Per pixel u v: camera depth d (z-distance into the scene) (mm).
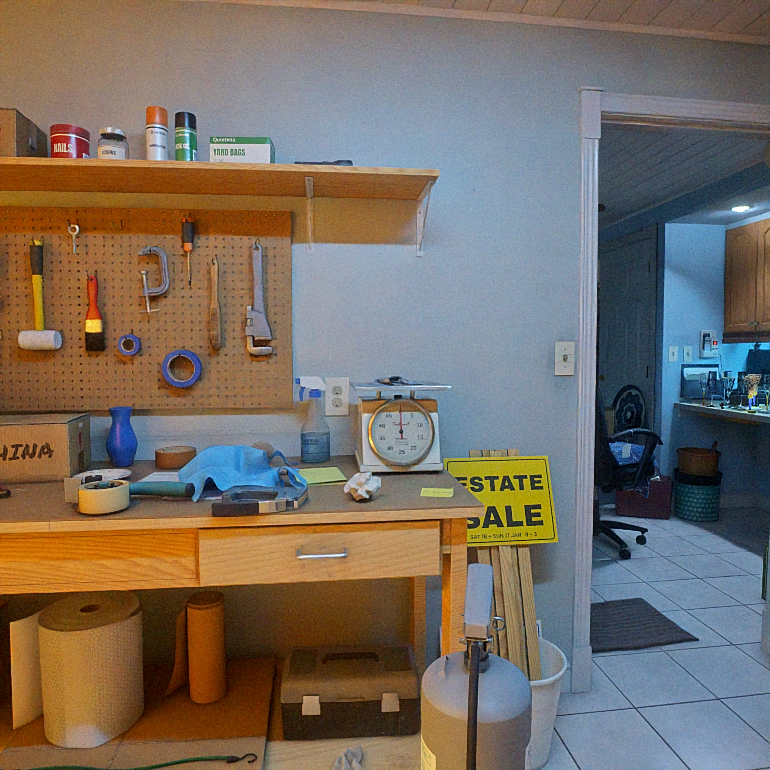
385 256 1755
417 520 1194
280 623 1777
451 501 1221
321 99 1707
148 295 1619
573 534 1879
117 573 1136
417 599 1707
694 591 2681
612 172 3328
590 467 1860
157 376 1670
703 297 4007
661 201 3953
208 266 1670
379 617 1814
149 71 1643
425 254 1770
